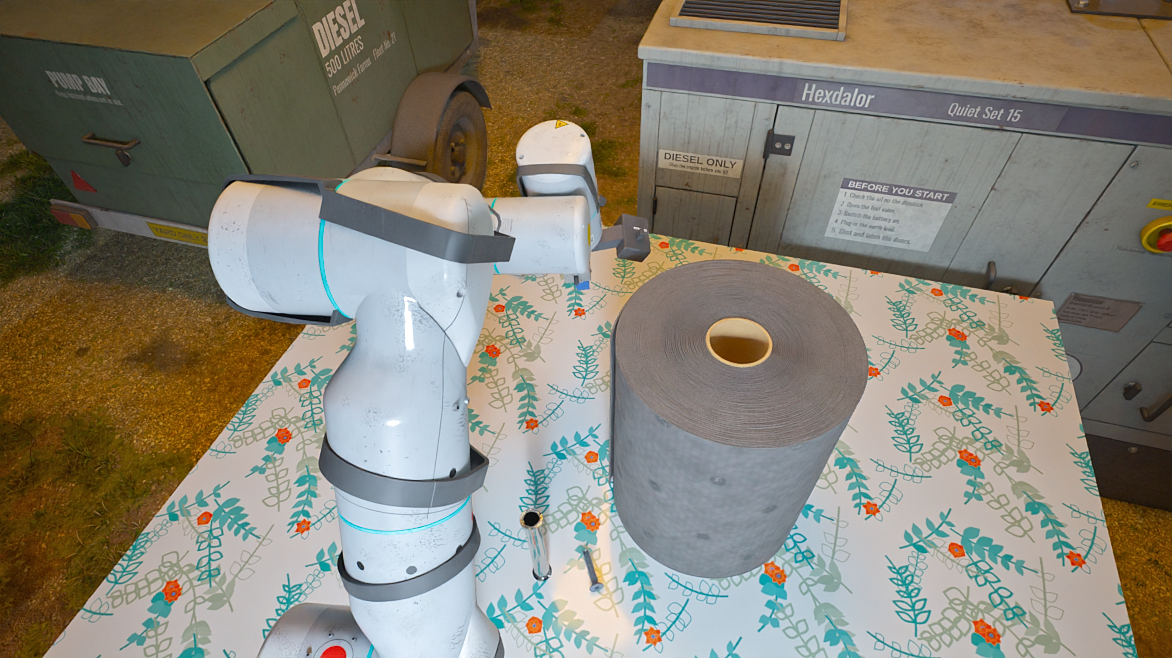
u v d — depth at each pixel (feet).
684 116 4.700
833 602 3.173
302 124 7.048
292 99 6.823
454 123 8.943
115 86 5.999
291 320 1.483
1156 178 4.058
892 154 4.449
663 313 2.738
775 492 2.580
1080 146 4.050
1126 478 6.140
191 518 3.602
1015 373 4.062
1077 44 4.140
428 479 1.463
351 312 1.431
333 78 7.388
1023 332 4.284
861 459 3.695
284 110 6.743
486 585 3.291
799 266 4.791
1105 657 2.965
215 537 3.521
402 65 8.693
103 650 3.148
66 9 6.257
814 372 2.500
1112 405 5.527
